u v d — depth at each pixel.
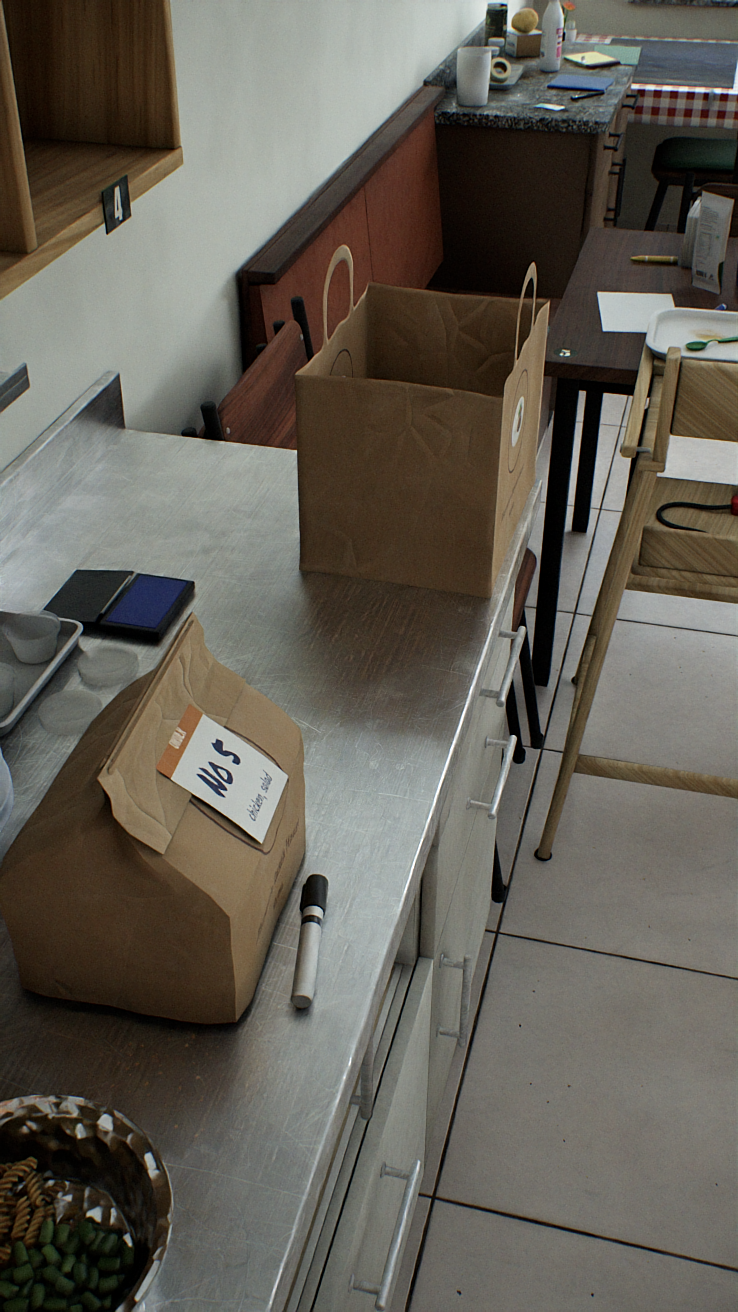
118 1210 0.898
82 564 1.576
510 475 1.561
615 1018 2.170
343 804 1.231
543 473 3.720
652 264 2.880
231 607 1.501
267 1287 0.856
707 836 2.521
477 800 1.795
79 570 1.557
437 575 1.527
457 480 1.457
